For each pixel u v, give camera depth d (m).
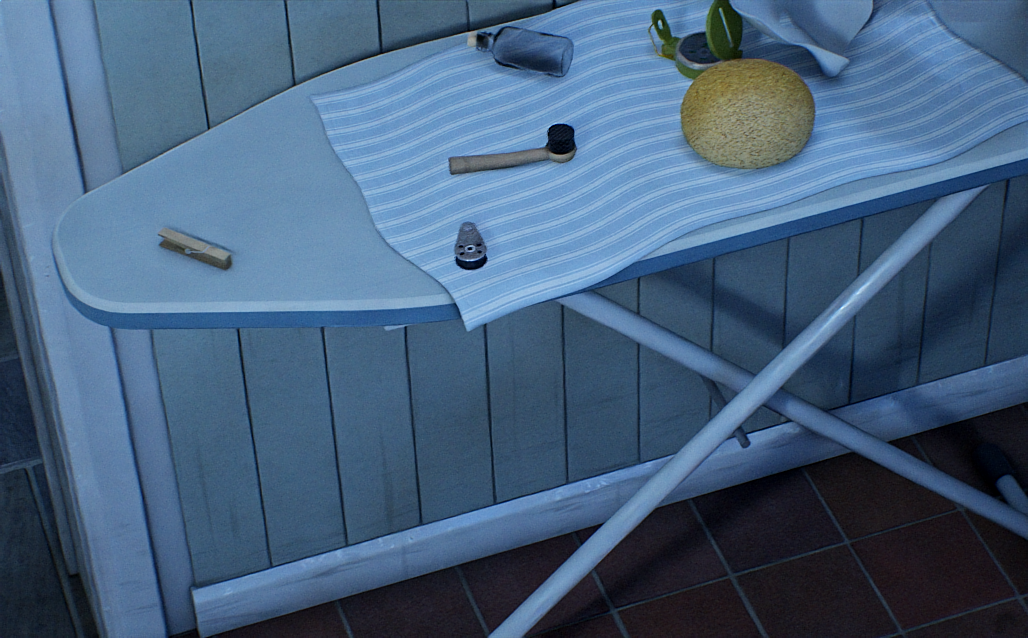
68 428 2.938
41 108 2.638
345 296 2.357
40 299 2.806
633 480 3.312
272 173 2.486
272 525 3.161
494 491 3.257
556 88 2.563
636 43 2.611
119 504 3.029
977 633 3.190
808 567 3.277
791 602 3.236
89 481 2.995
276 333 2.963
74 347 2.854
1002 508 3.173
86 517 3.036
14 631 3.249
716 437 2.800
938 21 2.617
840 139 2.490
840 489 3.371
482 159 2.466
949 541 3.300
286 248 2.408
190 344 2.930
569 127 2.467
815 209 2.423
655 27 2.570
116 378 2.904
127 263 2.401
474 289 2.353
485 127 2.524
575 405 3.204
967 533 3.308
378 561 3.247
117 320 2.368
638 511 2.836
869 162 2.463
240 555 3.175
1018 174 2.481
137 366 2.932
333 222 2.432
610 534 2.848
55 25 2.608
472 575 3.287
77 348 2.857
